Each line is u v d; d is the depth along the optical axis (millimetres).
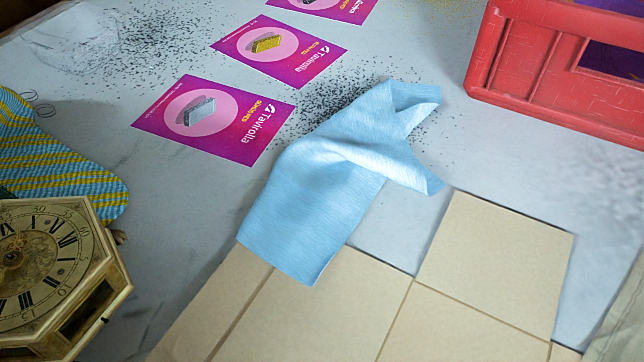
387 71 590
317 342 352
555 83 488
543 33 459
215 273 385
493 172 474
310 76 580
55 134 509
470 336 357
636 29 411
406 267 400
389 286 384
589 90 475
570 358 346
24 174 458
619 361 343
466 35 647
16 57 606
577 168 479
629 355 348
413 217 436
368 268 395
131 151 492
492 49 492
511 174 473
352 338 354
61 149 483
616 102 470
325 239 410
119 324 364
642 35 412
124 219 433
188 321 358
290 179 457
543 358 346
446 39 640
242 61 602
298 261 395
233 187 459
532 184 464
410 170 450
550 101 505
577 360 344
